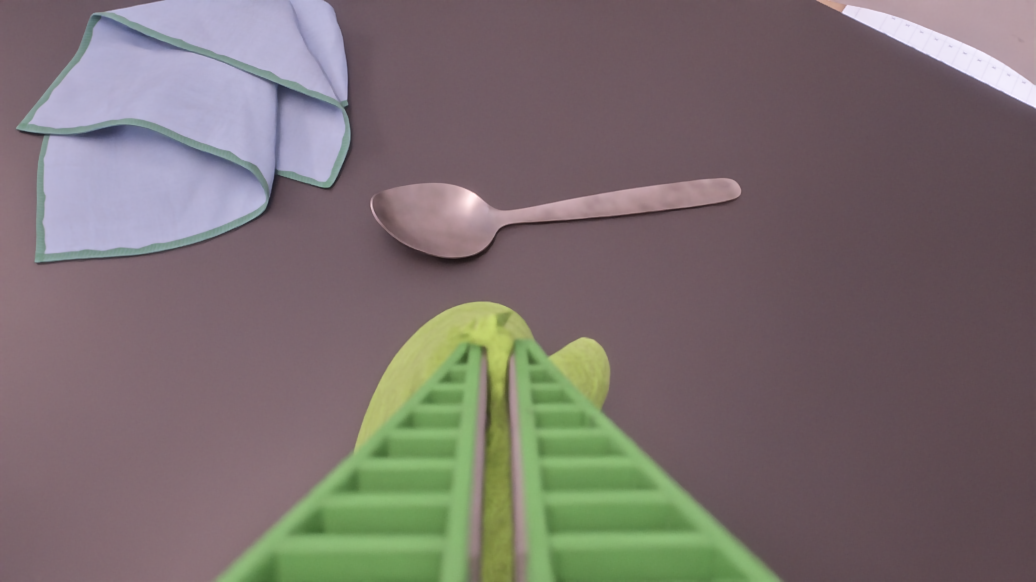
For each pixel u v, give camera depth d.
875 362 0.342
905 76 0.441
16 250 0.329
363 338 0.324
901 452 0.321
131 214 0.342
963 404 0.335
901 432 0.326
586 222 0.366
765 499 0.305
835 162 0.401
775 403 0.327
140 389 0.303
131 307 0.321
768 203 0.383
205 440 0.296
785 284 0.359
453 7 0.433
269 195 0.349
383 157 0.374
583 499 0.094
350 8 0.425
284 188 0.359
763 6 0.460
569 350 0.219
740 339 0.341
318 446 0.299
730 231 0.371
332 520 0.092
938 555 0.300
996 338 0.355
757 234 0.372
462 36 0.422
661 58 0.428
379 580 0.084
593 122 0.399
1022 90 0.572
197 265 0.334
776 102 0.419
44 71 0.381
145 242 0.336
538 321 0.336
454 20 0.428
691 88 0.418
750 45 0.441
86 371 0.305
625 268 0.355
